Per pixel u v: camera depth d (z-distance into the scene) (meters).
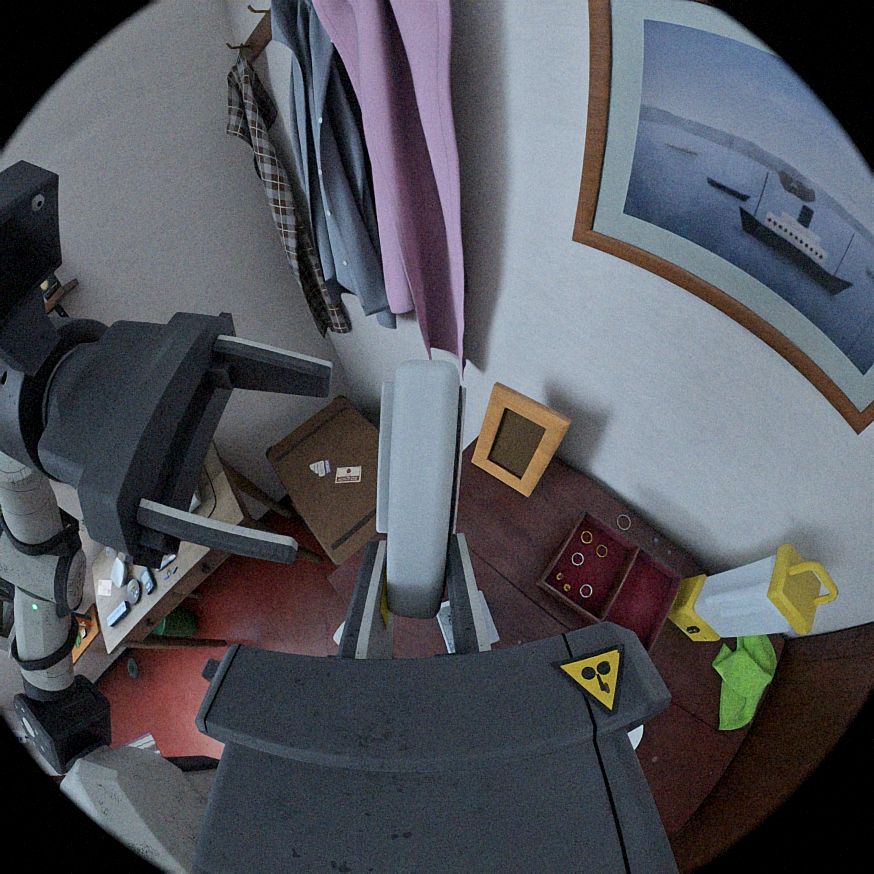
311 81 0.192
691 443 0.301
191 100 0.241
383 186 0.289
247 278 0.762
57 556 0.115
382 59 0.138
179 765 0.117
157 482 0.084
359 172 0.331
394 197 0.301
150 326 0.087
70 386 0.057
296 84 0.197
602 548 0.382
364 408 1.540
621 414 0.381
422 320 0.495
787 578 0.128
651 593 0.324
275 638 1.102
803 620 0.090
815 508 0.144
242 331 0.861
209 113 0.309
